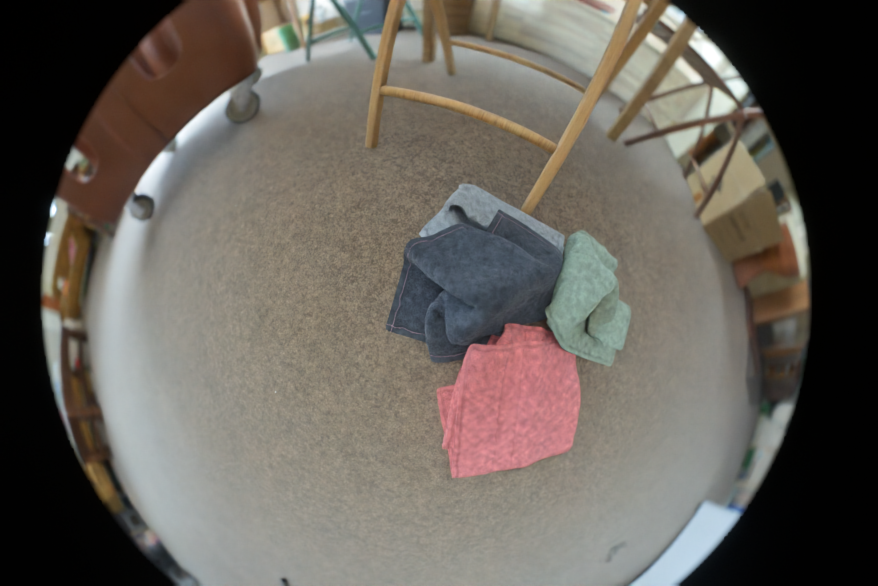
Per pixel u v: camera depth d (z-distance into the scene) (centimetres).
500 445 23.8
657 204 35.1
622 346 26.7
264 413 25.4
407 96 24.1
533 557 18.5
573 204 33.0
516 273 22.4
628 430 24.5
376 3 36.4
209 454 22.2
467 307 23.1
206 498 18.3
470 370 25.0
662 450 22.2
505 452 23.4
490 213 28.2
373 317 28.7
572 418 23.3
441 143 35.2
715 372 24.9
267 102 42.7
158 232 32.9
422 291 28.7
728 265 33.7
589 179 34.7
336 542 20.0
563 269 25.7
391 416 26.1
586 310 22.8
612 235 32.0
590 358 26.8
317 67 47.7
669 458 21.1
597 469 23.2
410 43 51.9
